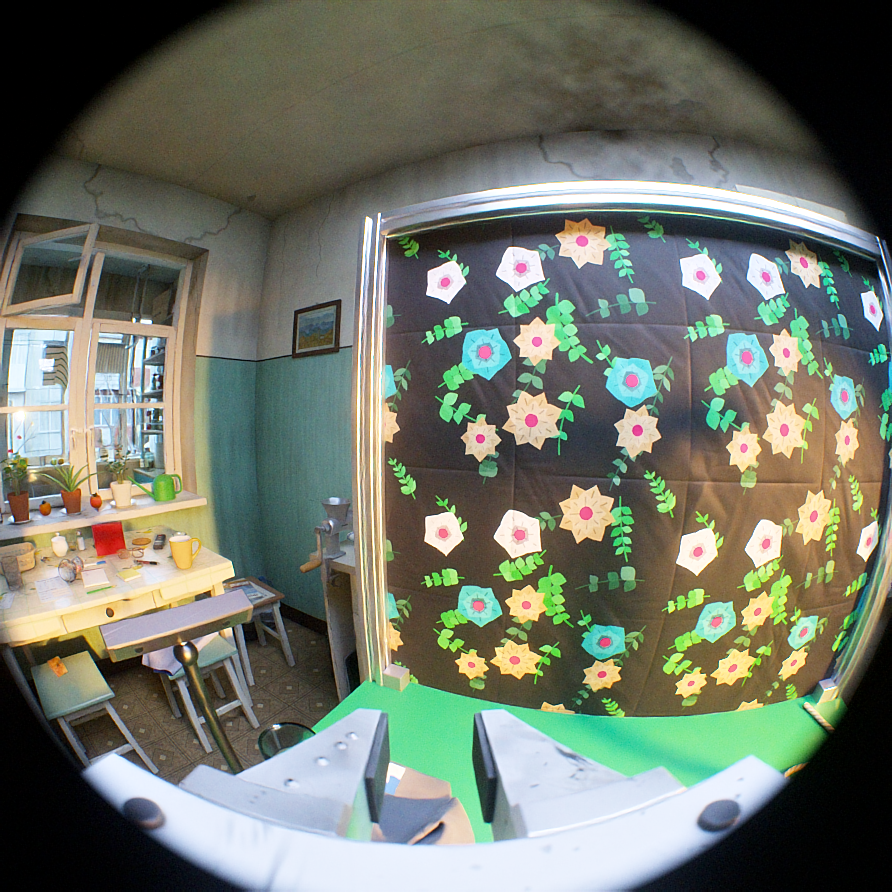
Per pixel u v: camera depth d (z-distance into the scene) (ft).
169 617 0.842
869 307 0.851
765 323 1.224
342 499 3.931
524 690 1.793
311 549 6.476
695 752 1.077
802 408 1.166
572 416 1.651
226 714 3.805
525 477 1.753
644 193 1.320
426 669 2.032
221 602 1.008
